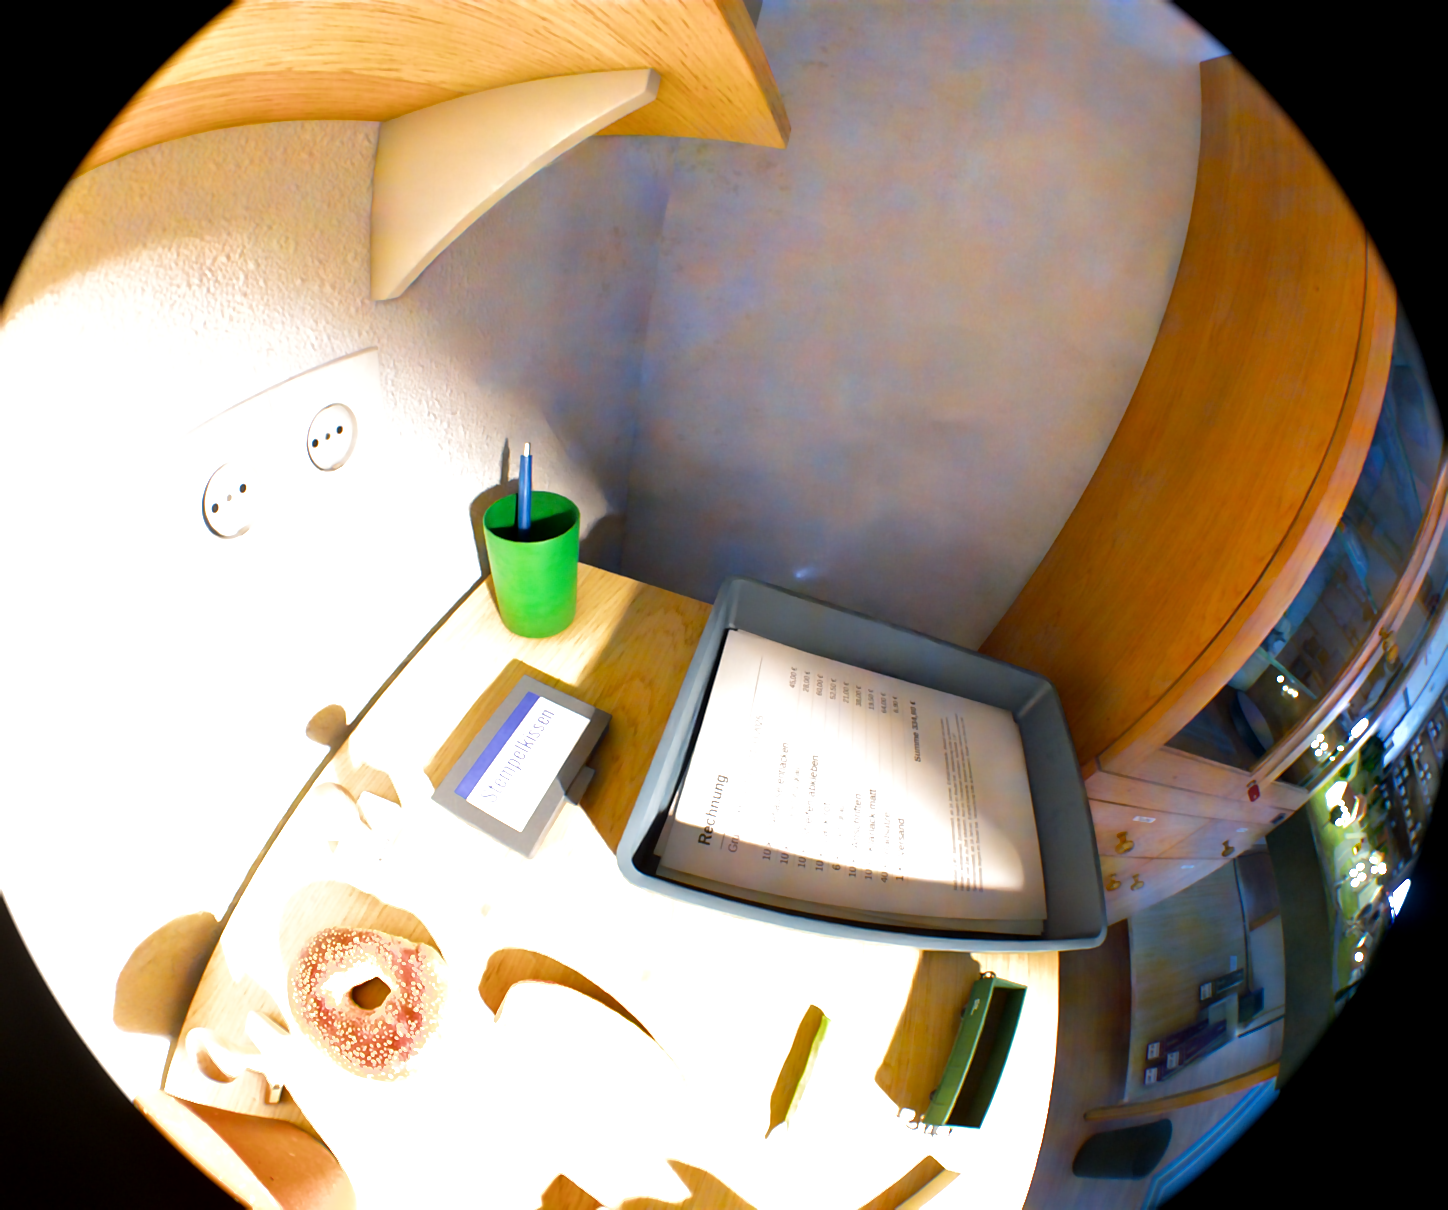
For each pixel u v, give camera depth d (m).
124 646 0.088
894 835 0.274
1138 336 0.378
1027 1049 0.151
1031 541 0.633
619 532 0.821
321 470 0.191
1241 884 0.711
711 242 0.500
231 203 0.066
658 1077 0.143
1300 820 0.294
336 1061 0.091
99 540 0.068
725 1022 0.180
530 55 0.075
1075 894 0.215
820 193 0.422
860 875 0.250
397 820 0.218
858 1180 0.096
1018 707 0.377
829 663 0.388
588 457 0.578
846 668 0.387
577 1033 0.154
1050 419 0.510
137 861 0.076
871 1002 0.192
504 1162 0.089
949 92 0.269
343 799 0.170
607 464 0.652
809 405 0.616
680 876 0.240
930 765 0.322
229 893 0.143
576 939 0.204
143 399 0.073
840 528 0.727
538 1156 0.098
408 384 0.242
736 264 0.513
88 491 0.057
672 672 0.363
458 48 0.058
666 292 0.559
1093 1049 0.539
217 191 0.054
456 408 0.300
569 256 0.346
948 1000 0.190
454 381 0.285
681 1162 0.109
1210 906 0.688
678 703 0.276
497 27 0.051
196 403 0.103
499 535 0.343
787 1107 0.140
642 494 0.786
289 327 0.138
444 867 0.215
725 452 0.698
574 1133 0.115
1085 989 0.712
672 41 0.071
